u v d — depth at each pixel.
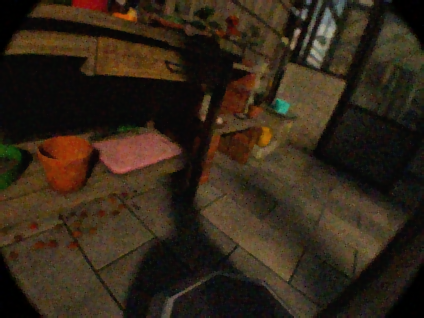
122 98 1.304
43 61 0.864
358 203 1.856
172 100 1.391
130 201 1.117
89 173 0.771
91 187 0.709
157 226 1.020
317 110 2.564
